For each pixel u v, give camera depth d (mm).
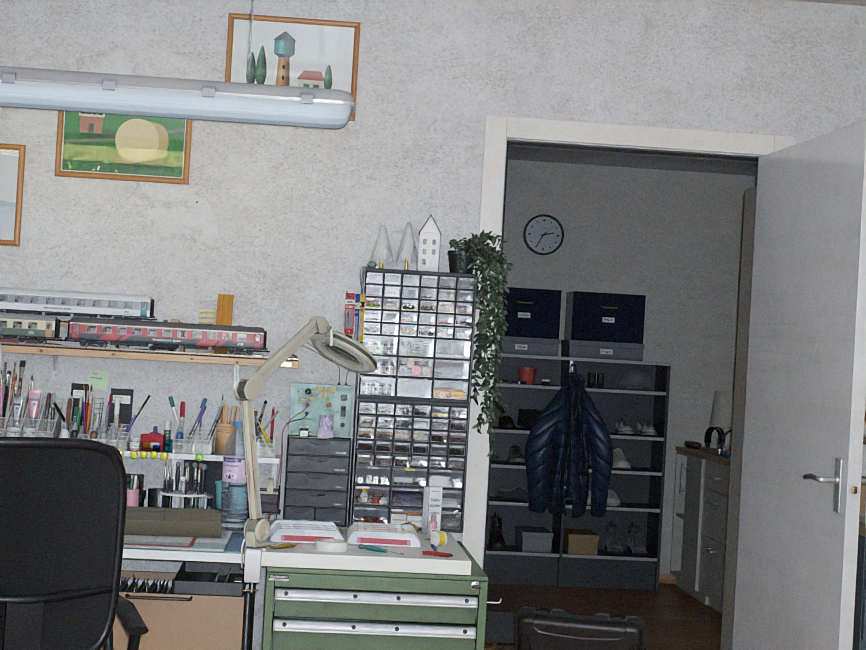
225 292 4893
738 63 5043
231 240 4896
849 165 4256
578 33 4997
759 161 5028
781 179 4805
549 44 4989
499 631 7044
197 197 4887
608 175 8858
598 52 5003
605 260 8853
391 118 4943
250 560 4083
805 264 4552
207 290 4888
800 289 4582
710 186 8909
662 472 8556
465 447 4796
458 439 4834
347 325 4739
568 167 8838
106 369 4859
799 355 4559
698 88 5031
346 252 4927
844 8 5075
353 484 4757
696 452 8351
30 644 3305
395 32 4946
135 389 4866
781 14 5056
